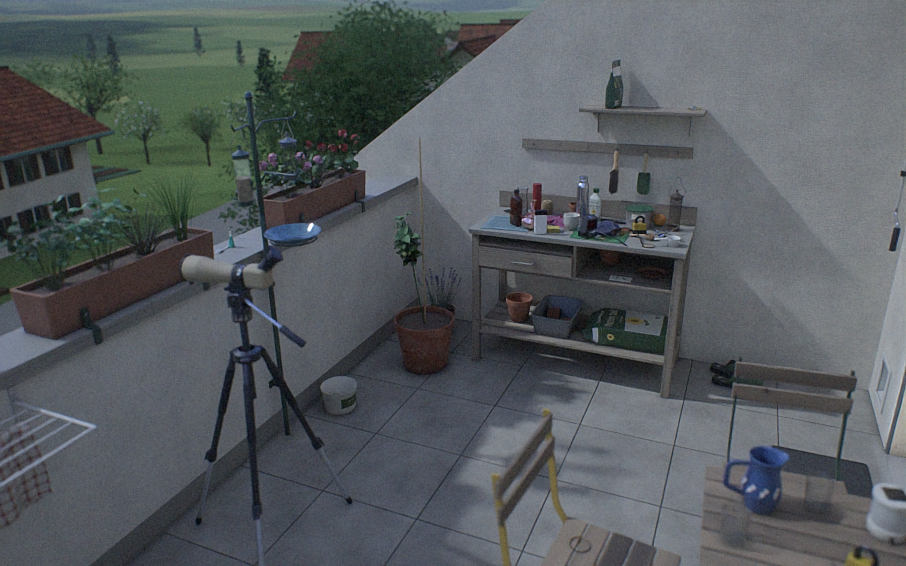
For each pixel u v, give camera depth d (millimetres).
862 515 1891
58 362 2280
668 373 3755
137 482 2705
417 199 4666
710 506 1933
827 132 3539
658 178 3964
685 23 3643
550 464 2218
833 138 3537
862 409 3683
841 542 1803
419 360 4042
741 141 3720
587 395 3851
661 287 3660
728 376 3956
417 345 3991
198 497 3041
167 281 2737
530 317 4340
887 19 3282
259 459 3331
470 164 4420
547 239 3765
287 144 3097
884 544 1788
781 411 3674
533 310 4125
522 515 2936
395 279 4563
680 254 3493
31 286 2375
